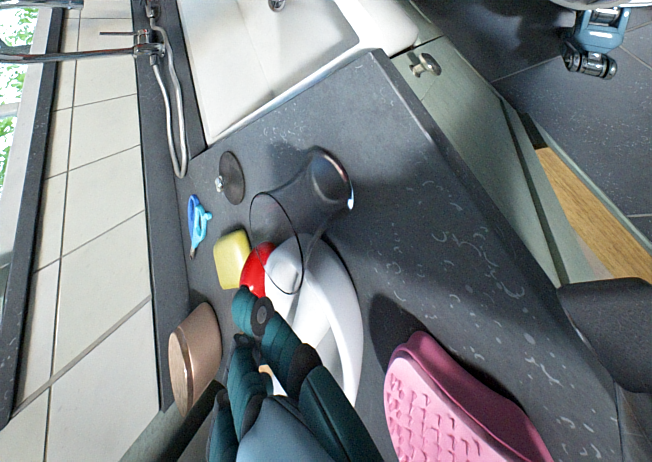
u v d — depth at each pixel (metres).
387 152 0.192
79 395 0.307
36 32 0.663
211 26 0.699
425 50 0.427
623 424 0.055
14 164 0.489
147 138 0.529
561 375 0.120
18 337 0.299
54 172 0.417
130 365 0.343
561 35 0.640
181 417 0.345
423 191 0.171
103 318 0.354
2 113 0.540
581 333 0.066
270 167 0.292
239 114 0.564
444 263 0.159
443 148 0.173
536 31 0.709
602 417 0.111
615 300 0.063
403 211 0.180
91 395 0.312
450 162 0.166
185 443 0.334
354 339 0.165
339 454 0.073
